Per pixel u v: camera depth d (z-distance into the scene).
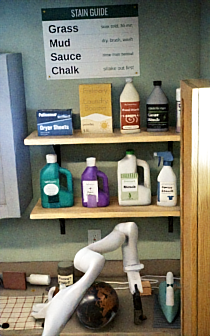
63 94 2.492
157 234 2.658
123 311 2.357
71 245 2.696
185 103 1.784
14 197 2.313
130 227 2.215
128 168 2.395
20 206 2.344
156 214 2.355
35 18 2.407
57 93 2.492
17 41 2.438
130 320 2.280
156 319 2.267
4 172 2.284
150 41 2.409
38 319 2.314
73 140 2.283
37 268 2.720
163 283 2.437
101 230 2.667
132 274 2.204
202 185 1.574
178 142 2.527
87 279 1.930
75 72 2.461
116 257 2.702
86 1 2.377
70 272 2.717
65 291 1.898
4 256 2.730
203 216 1.600
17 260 2.733
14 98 2.279
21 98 2.421
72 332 2.204
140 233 2.661
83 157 2.569
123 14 2.382
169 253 2.682
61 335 2.202
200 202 1.589
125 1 2.369
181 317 2.084
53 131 2.361
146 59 2.431
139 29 2.397
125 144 2.542
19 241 2.704
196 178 1.570
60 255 2.714
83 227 2.667
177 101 2.283
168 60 2.427
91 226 2.663
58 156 2.569
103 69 2.451
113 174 2.585
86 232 2.673
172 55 2.420
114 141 2.275
